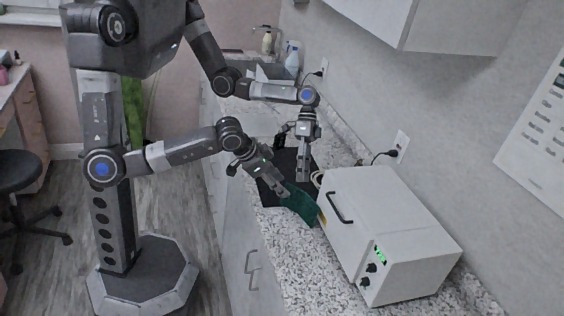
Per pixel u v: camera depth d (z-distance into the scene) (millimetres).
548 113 788
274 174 1089
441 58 1094
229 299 1885
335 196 1054
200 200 2463
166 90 2517
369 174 1120
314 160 1486
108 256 1550
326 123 1781
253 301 1305
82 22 776
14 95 1874
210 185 2251
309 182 1357
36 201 2223
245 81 1229
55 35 2114
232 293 1693
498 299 943
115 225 1431
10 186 1618
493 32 858
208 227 2273
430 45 825
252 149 926
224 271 1884
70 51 796
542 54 810
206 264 2042
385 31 837
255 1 2342
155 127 2659
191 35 1205
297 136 1149
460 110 1034
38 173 1731
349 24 1593
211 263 2053
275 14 2432
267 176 981
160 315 1557
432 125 1141
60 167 2512
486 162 960
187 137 878
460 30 825
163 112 2608
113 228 1442
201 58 1231
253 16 2395
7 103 1755
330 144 1619
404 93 1262
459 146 1043
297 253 1067
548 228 814
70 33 791
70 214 2182
